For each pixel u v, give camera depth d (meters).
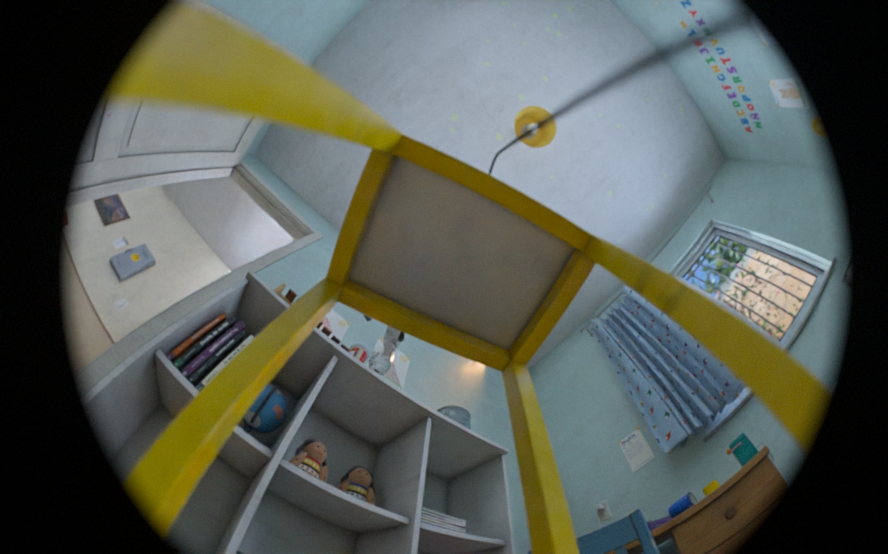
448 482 0.877
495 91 1.536
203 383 0.362
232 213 1.832
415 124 1.627
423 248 0.443
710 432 0.728
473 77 1.503
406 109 1.589
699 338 0.158
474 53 1.436
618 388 1.408
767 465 0.244
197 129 0.841
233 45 0.053
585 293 2.032
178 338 0.362
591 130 1.597
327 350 0.663
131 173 0.567
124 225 1.109
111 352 0.286
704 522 0.291
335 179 1.757
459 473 0.867
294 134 1.627
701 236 1.510
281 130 1.609
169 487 0.071
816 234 0.556
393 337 0.842
